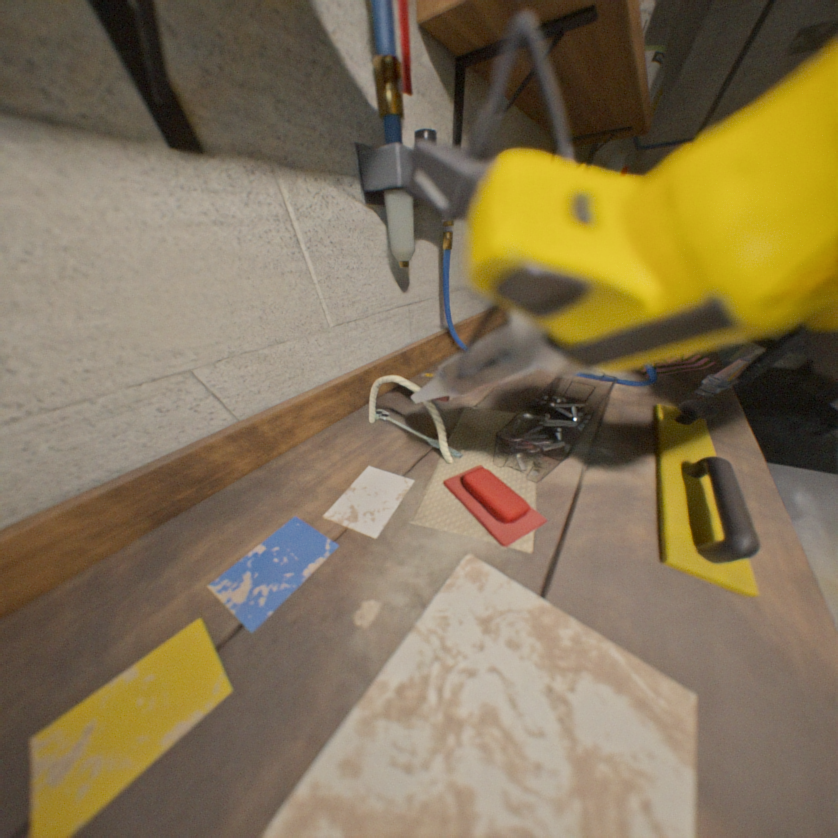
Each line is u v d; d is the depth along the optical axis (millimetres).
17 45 157
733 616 232
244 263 296
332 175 327
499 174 87
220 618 243
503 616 234
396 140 318
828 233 60
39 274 198
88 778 170
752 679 199
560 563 274
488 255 80
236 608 248
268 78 244
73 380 236
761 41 1402
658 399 532
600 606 241
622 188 93
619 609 239
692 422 433
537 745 174
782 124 60
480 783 163
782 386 1689
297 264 342
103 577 277
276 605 249
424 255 529
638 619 232
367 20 282
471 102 443
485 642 219
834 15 1278
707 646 216
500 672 204
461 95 414
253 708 195
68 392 237
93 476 278
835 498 421
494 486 303
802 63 1389
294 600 253
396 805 157
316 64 266
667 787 160
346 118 309
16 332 202
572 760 169
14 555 233
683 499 318
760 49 1417
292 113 269
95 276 219
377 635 229
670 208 75
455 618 234
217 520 330
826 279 67
